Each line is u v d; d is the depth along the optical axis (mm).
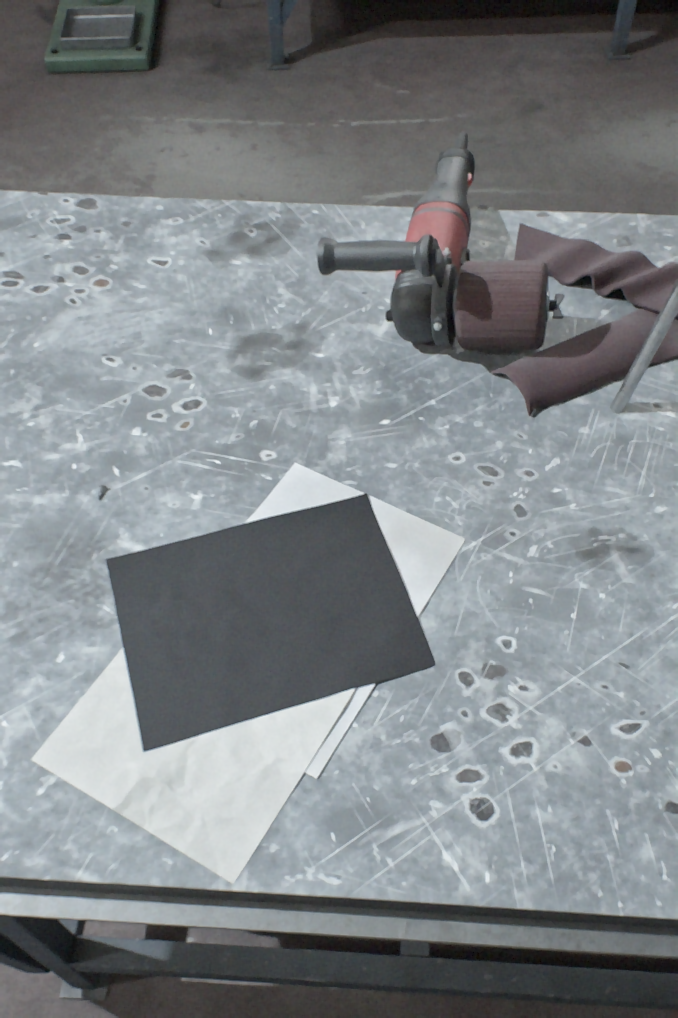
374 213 1308
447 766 842
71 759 848
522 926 793
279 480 1034
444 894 779
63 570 966
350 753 850
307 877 787
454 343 1158
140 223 1296
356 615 930
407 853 798
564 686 887
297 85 2971
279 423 1083
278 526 992
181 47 3106
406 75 3003
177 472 1041
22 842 806
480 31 3159
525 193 2645
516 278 1062
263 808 821
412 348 1153
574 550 977
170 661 902
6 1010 1452
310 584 951
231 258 1253
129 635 920
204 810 820
